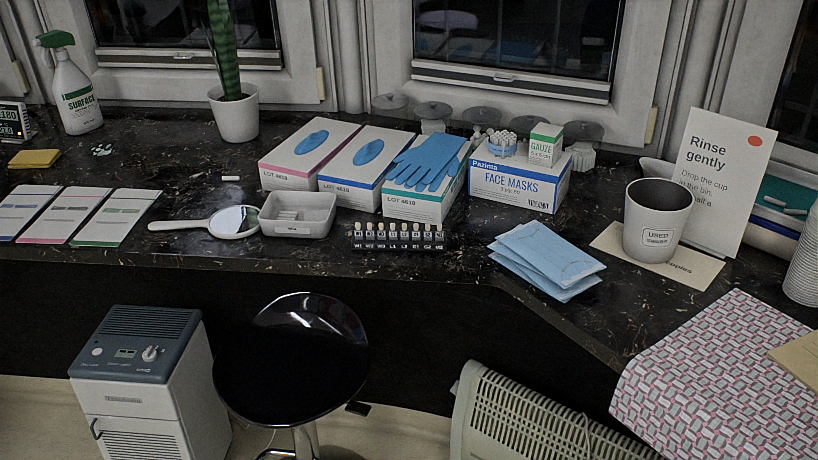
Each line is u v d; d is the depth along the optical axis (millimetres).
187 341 1800
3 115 1696
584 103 1565
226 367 1673
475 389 1814
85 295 2067
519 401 1789
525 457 1771
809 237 1102
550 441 1714
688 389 1001
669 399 1001
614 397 1074
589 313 1150
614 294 1188
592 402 1820
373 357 2067
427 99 1697
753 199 1195
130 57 1783
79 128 1740
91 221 1414
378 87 1732
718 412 966
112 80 1824
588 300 1177
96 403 1763
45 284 2060
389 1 1595
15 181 1564
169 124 1788
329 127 1593
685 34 1404
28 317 2152
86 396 1751
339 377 1648
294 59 1730
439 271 1266
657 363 1046
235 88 1640
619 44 1472
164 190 1514
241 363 1693
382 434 2206
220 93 1694
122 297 2054
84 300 2080
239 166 1595
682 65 1451
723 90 1413
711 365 1045
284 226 1332
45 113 1864
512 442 1784
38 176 1580
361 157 1450
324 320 1767
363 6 1644
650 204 1290
